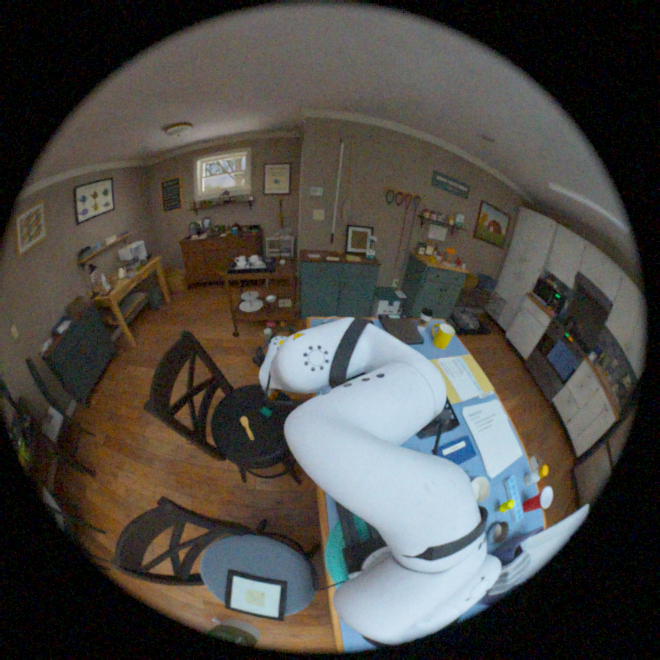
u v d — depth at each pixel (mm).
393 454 102
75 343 980
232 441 712
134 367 1640
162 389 531
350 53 320
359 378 193
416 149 1523
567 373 1076
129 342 1812
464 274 2066
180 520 256
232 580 224
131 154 1154
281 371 241
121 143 724
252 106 1054
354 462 102
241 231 2760
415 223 2108
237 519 815
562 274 1299
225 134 1754
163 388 539
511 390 1653
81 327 1078
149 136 947
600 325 702
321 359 237
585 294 985
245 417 803
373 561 212
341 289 2238
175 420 507
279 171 2397
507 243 2199
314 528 830
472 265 2469
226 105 919
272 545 395
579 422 698
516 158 816
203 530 683
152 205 2317
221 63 297
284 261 2016
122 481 714
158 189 2174
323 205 1961
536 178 882
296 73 569
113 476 701
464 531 63
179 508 259
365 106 1057
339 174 1715
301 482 1072
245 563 309
